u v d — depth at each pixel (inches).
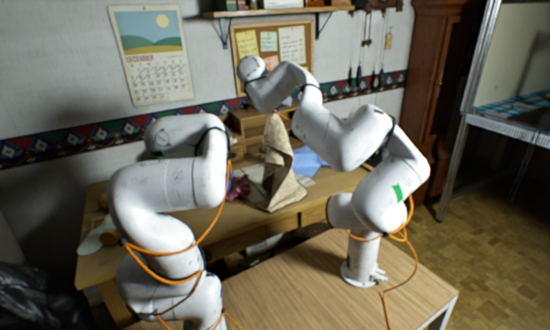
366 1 58.90
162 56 50.21
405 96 80.88
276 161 39.38
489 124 62.60
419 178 21.74
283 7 49.86
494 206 88.96
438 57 70.12
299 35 59.89
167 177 17.05
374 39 69.43
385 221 21.87
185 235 18.91
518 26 65.13
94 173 53.24
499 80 70.58
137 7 45.73
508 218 83.74
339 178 51.16
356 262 36.10
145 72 50.02
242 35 54.74
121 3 44.74
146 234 16.95
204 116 20.61
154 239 17.18
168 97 53.32
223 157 19.60
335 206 29.02
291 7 50.46
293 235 68.18
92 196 49.61
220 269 60.51
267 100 26.96
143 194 16.92
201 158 17.97
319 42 63.13
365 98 75.90
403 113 83.08
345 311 34.35
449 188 77.76
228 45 54.74
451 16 66.48
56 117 47.00
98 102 48.87
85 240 39.43
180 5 48.47
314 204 45.90
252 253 65.30
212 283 24.18
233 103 60.01
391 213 23.19
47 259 55.71
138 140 54.43
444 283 37.04
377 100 78.16
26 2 39.78
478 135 109.73
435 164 86.23
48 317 35.10
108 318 61.50
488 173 106.10
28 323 33.16
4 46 40.61
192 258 19.68
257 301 36.12
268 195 47.39
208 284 23.93
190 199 17.29
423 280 37.63
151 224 17.40
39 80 44.03
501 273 66.96
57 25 42.34
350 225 28.71
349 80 71.11
